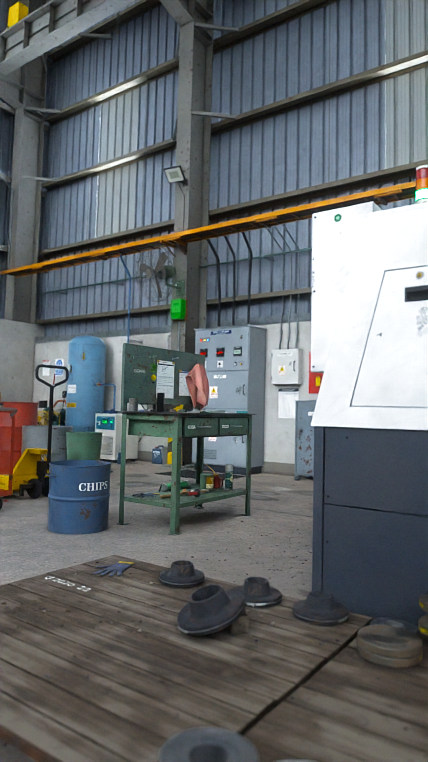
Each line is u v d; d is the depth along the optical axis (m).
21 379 10.278
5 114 10.629
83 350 8.785
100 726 1.257
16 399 10.184
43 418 9.275
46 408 9.692
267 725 1.277
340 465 2.137
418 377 1.974
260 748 1.188
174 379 4.479
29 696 1.379
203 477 4.420
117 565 2.529
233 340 7.323
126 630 1.809
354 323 2.128
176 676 1.504
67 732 1.229
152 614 1.956
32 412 6.841
